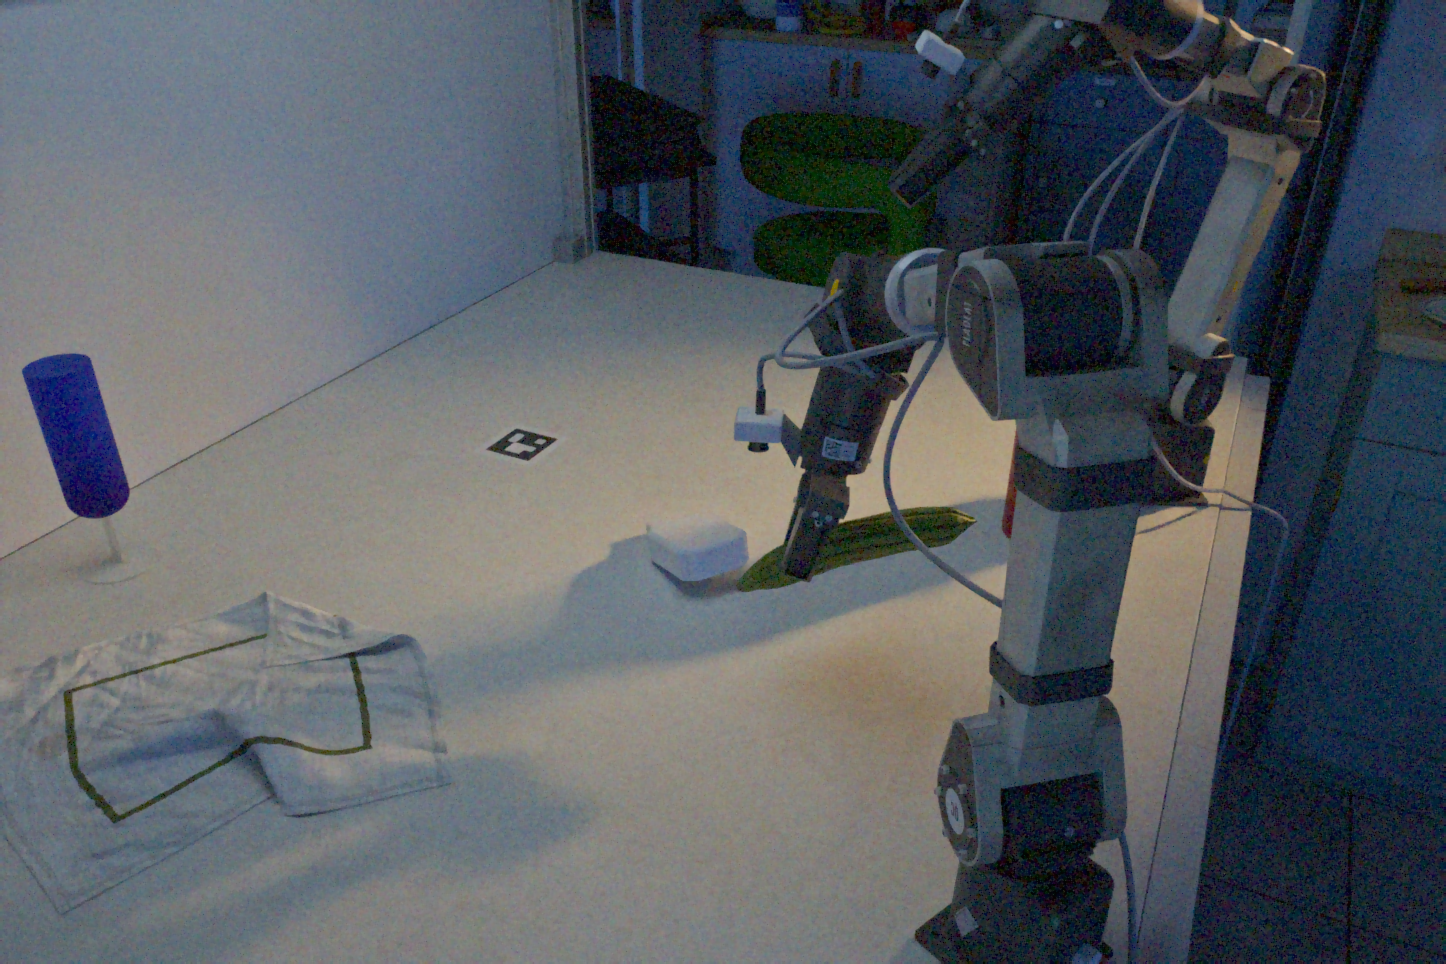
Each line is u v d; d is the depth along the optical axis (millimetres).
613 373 1476
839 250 3057
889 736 885
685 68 3749
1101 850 786
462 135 1582
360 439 1314
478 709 911
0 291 1040
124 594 1047
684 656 970
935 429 1339
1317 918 1754
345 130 1382
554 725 895
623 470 1252
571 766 855
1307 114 1020
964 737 630
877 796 829
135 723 894
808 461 846
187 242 1211
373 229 1463
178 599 1040
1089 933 665
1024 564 576
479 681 941
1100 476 535
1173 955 716
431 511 1175
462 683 938
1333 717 1893
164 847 785
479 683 938
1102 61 921
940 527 882
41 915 737
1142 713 908
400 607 1030
